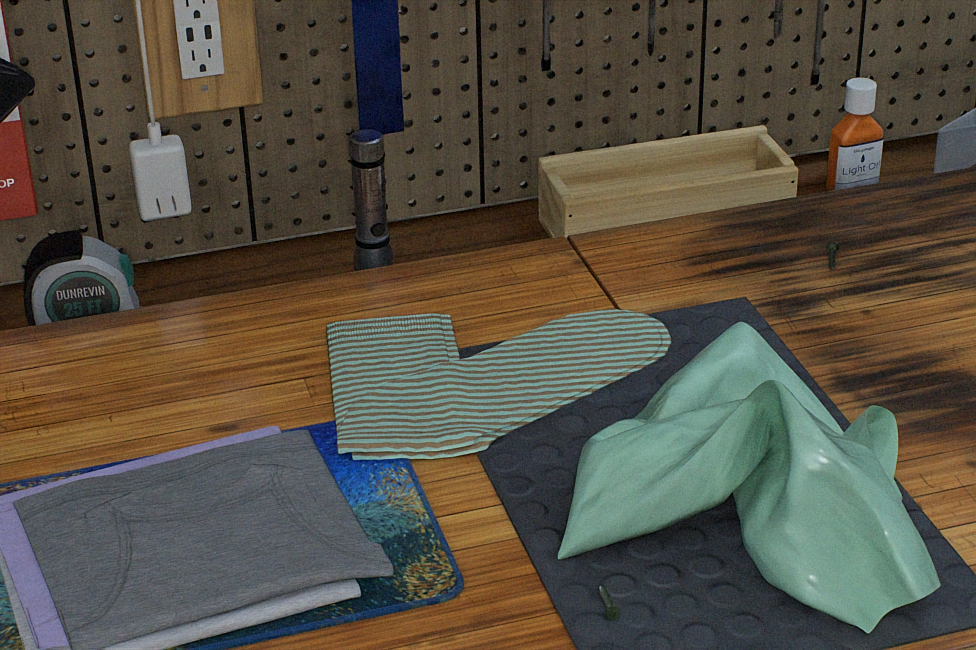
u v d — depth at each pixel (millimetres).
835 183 1646
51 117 1469
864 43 1658
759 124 1669
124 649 1102
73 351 1401
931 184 1598
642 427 1181
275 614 1126
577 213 1547
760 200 1589
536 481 1246
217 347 1401
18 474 1270
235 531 1186
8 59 1413
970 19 1678
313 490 1233
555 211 1571
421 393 1327
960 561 1166
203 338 1413
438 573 1166
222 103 1495
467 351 1385
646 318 1412
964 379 1343
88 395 1350
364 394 1333
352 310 1442
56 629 1114
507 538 1199
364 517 1216
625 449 1172
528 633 1121
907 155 1722
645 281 1470
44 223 1513
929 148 1733
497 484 1245
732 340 1257
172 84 1475
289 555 1158
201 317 1439
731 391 1245
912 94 1701
